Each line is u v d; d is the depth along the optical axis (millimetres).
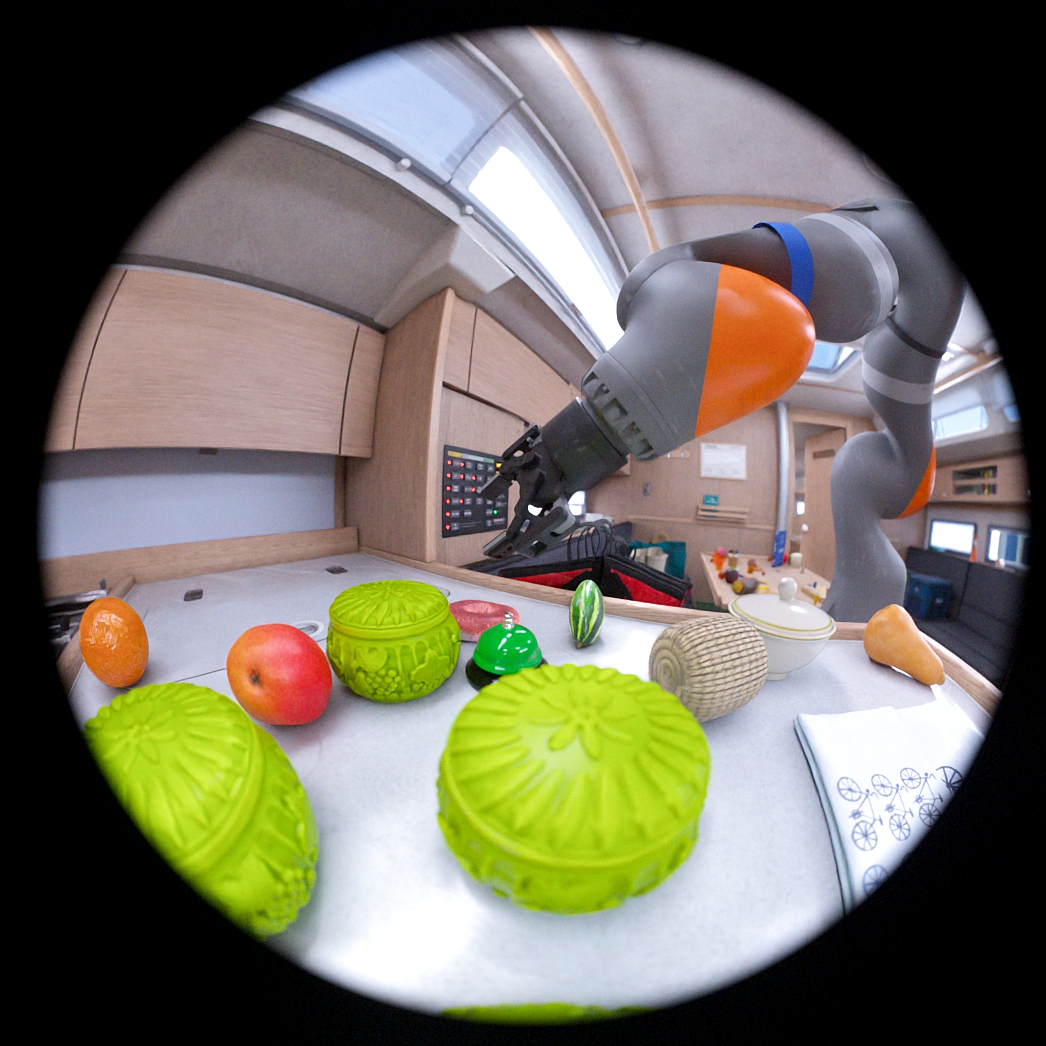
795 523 3030
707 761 65
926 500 188
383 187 219
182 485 311
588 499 2675
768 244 113
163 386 173
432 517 539
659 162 294
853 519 306
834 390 1152
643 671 230
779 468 1751
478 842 51
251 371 327
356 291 437
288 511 571
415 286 462
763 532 1911
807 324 107
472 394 620
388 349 587
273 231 190
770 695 162
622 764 65
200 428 262
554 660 255
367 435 603
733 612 212
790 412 1684
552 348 883
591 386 204
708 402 164
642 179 367
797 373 133
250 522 478
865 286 71
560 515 222
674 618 322
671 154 256
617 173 364
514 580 454
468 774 64
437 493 579
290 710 104
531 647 213
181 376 200
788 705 143
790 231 88
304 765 94
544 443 234
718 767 110
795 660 154
